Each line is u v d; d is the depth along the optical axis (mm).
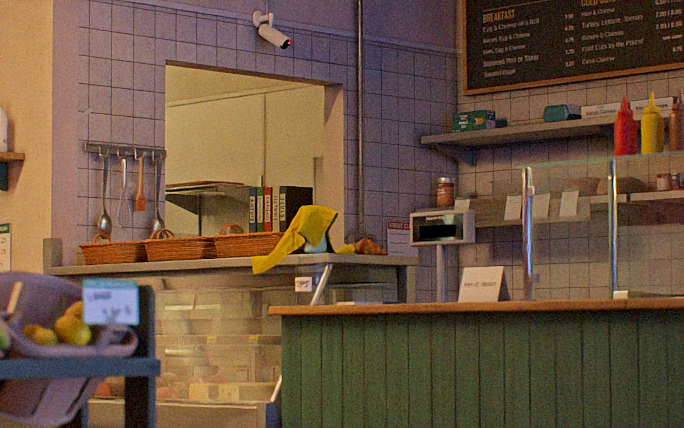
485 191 8340
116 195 7045
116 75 7076
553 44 8073
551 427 4778
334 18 7945
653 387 4554
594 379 4686
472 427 4971
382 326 5230
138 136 7137
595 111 7660
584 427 4701
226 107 9649
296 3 7786
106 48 7048
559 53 8047
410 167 8241
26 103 6969
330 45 7919
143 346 3831
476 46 8395
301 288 5437
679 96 4835
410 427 5134
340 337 5349
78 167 6923
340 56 7959
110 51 7061
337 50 7948
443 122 8416
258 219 9027
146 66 7184
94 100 6993
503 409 4896
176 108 9944
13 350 3647
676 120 4810
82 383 3762
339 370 5346
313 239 5829
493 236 8293
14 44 7045
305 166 9197
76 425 3983
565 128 7680
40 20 6930
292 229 5861
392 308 5137
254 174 9467
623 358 4624
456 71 8500
